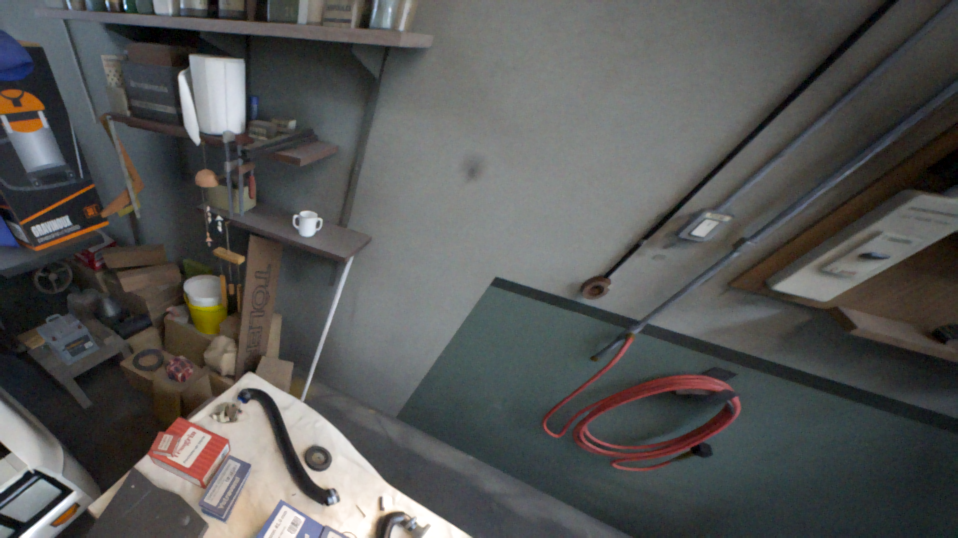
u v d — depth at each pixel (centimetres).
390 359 171.3
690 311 93.8
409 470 176.5
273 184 142.7
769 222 74.4
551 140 87.2
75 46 154.0
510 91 85.6
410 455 182.9
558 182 91.8
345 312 167.6
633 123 77.9
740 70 66.1
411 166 109.2
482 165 98.7
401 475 174.2
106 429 184.2
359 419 198.3
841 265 70.1
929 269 67.8
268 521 57.2
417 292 137.8
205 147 150.0
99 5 110.2
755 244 76.9
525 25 77.4
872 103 61.0
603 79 76.2
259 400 101.1
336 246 123.0
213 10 102.6
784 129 67.6
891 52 57.3
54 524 103.6
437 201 111.6
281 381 162.3
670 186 81.0
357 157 115.6
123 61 117.3
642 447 123.7
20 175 121.7
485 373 144.8
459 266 121.4
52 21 152.1
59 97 120.6
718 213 77.6
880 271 68.6
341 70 102.9
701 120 72.4
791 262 77.2
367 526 79.2
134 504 75.0
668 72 70.8
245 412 97.2
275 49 109.2
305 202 139.7
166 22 98.7
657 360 105.9
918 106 58.9
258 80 118.5
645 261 92.3
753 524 122.5
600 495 152.7
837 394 88.1
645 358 107.4
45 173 128.1
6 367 212.3
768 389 95.3
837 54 59.2
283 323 201.8
